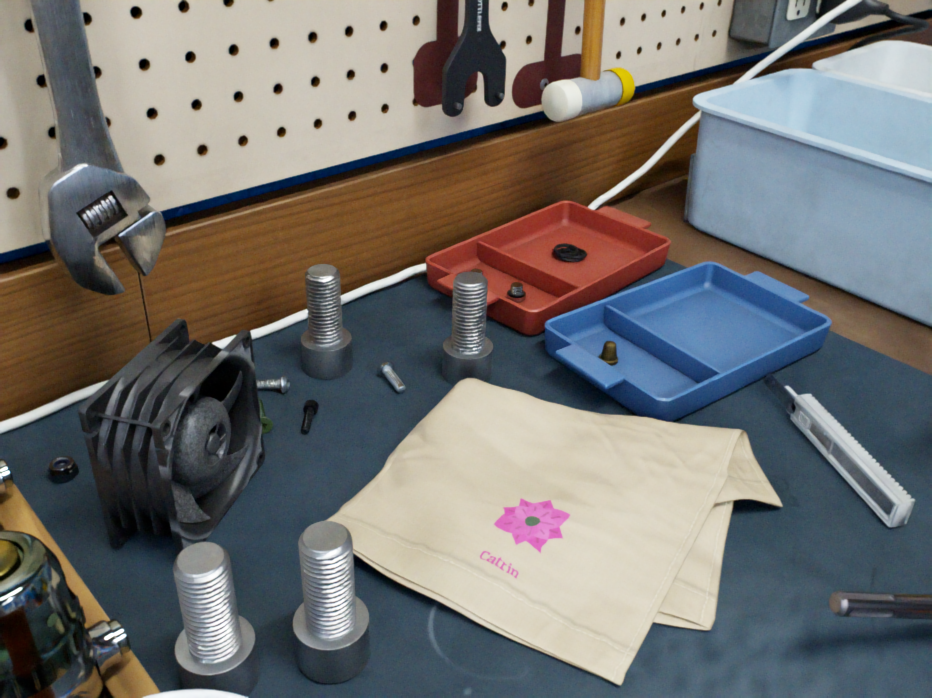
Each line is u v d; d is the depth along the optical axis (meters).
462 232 0.678
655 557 0.411
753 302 0.621
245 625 0.358
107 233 0.438
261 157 0.532
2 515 0.404
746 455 0.486
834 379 0.558
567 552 0.408
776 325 0.604
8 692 0.284
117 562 0.411
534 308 0.613
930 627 0.394
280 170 0.544
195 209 0.547
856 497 0.465
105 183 0.427
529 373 0.553
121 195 0.435
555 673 0.368
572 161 0.729
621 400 0.523
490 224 0.695
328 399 0.523
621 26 0.698
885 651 0.383
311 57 0.526
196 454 0.406
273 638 0.378
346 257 0.611
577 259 0.673
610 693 0.360
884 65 0.886
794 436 0.508
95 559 0.412
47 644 0.289
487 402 0.488
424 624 0.387
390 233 0.629
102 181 0.426
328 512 0.443
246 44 0.496
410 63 0.576
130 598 0.394
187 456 0.404
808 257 0.671
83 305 0.498
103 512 0.405
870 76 0.874
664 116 0.788
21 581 0.279
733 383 0.532
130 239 0.447
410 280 0.649
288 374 0.543
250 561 0.414
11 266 0.474
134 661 0.340
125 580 0.402
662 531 0.422
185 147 0.497
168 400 0.390
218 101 0.499
